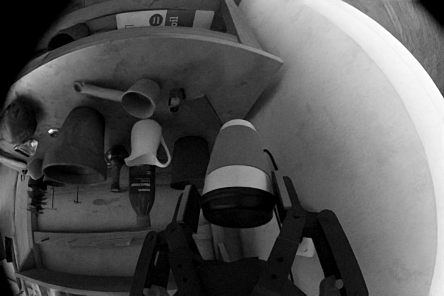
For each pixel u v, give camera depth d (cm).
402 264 9.0
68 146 10.8
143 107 18.8
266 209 10.4
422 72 9.3
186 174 32.5
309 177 23.7
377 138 12.4
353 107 14.4
